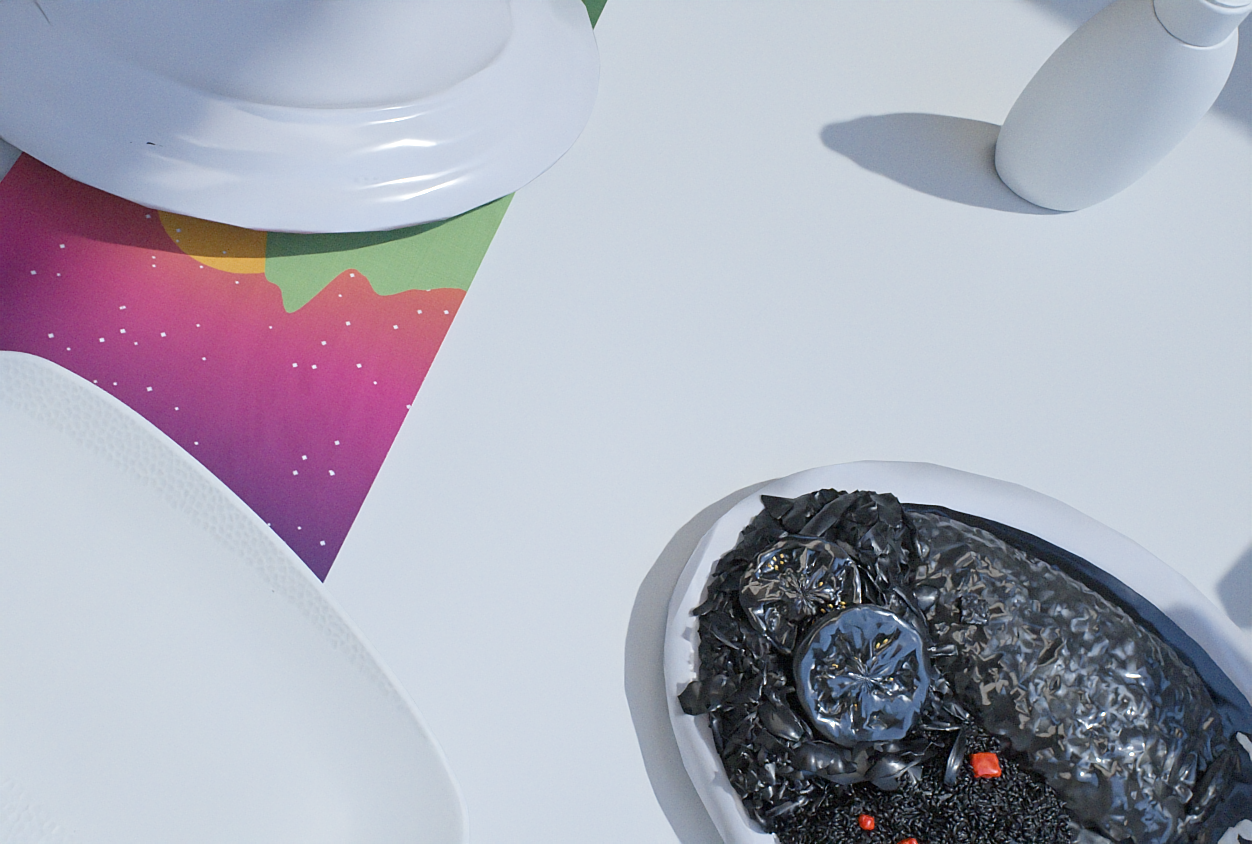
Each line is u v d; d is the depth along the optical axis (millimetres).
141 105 565
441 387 601
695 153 679
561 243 643
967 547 585
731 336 641
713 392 627
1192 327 696
